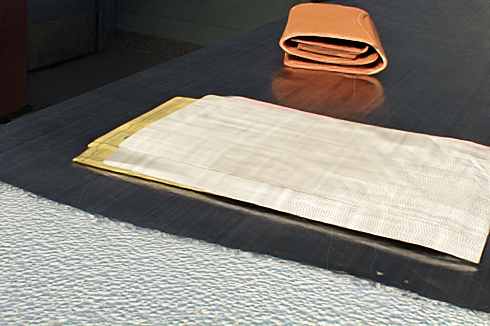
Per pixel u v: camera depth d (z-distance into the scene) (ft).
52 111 1.343
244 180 1.084
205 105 1.353
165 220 0.984
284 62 1.776
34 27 11.616
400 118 1.471
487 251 0.976
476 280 0.904
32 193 0.987
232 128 1.250
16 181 1.058
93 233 0.899
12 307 0.752
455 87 1.720
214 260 0.863
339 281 0.842
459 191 1.076
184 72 1.651
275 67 1.755
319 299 0.804
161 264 0.845
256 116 1.319
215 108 1.341
